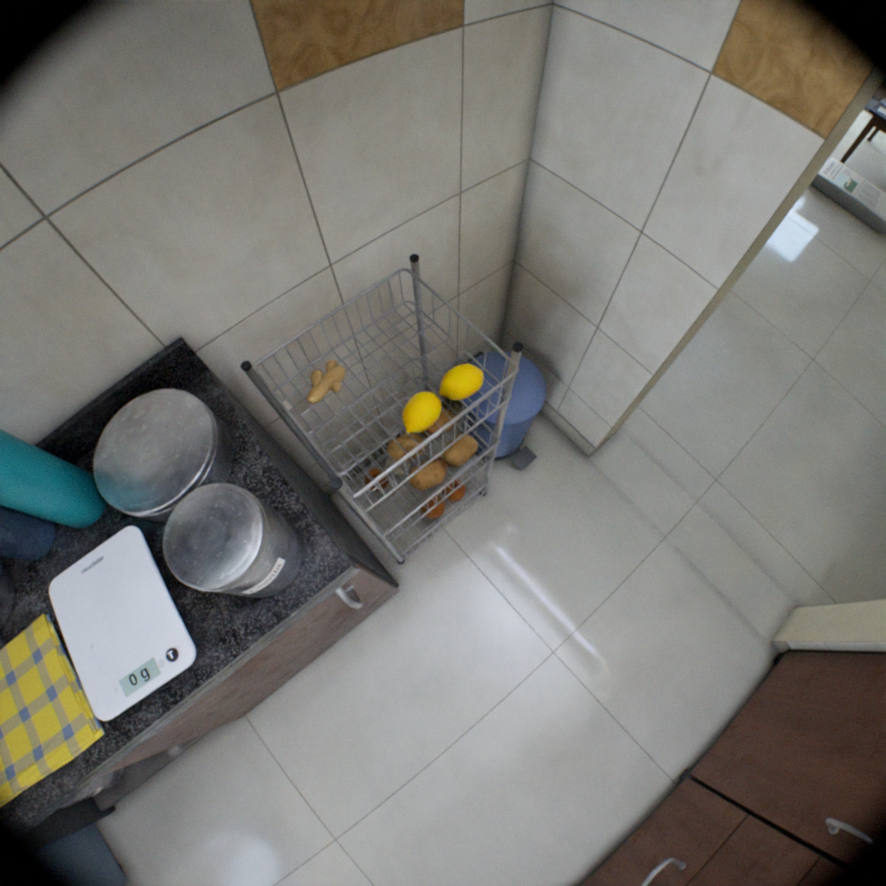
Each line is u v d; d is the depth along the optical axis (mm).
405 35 480
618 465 1472
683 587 1314
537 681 1220
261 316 702
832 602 1276
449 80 577
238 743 1148
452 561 1356
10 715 461
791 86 415
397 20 457
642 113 595
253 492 591
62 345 487
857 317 1746
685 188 629
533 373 1217
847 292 1806
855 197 1992
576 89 648
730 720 1155
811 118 422
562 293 1053
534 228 975
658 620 1278
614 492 1436
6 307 403
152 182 428
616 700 1193
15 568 545
